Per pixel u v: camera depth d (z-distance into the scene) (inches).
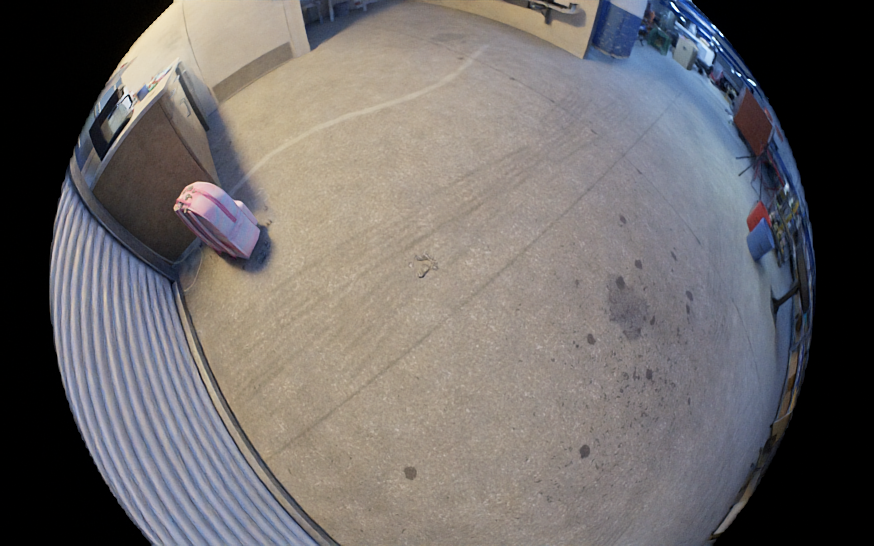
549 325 43.12
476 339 42.46
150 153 25.63
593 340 42.16
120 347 17.82
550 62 74.53
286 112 62.18
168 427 20.28
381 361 41.27
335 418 38.14
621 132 61.43
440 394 39.72
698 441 32.93
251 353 40.98
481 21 89.86
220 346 41.06
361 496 33.81
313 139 57.14
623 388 39.13
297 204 50.69
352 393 39.55
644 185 54.47
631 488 31.97
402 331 42.82
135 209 29.24
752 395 33.13
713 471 27.90
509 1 76.61
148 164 26.68
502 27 87.54
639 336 42.13
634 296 44.72
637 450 34.79
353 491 34.06
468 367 41.06
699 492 26.54
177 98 31.30
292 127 59.36
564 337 42.43
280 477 33.90
